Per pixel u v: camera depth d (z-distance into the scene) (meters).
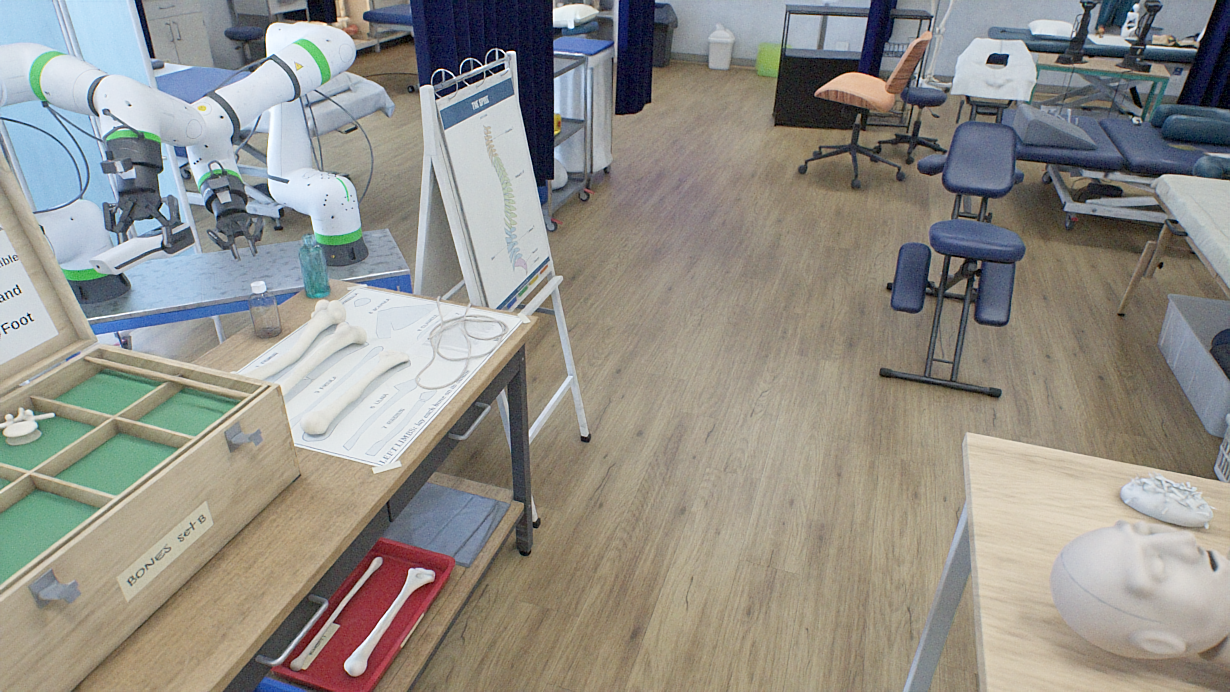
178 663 1.124
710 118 6.841
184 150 4.318
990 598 1.134
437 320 1.999
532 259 2.423
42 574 1.004
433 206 2.120
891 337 3.614
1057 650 1.060
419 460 1.551
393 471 1.495
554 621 2.193
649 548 2.440
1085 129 4.993
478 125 2.114
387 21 7.055
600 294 3.913
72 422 1.332
